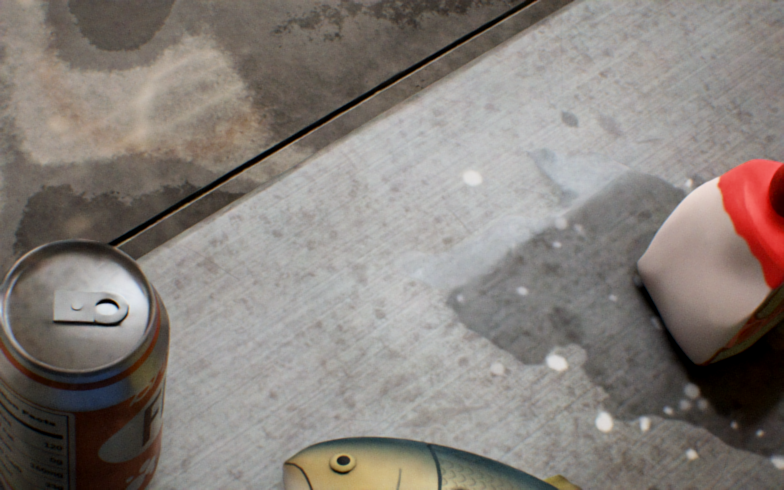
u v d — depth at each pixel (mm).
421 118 806
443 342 736
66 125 1871
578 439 719
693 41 865
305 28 2008
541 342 744
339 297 741
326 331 730
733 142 830
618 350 748
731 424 736
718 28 873
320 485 657
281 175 775
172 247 742
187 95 1922
